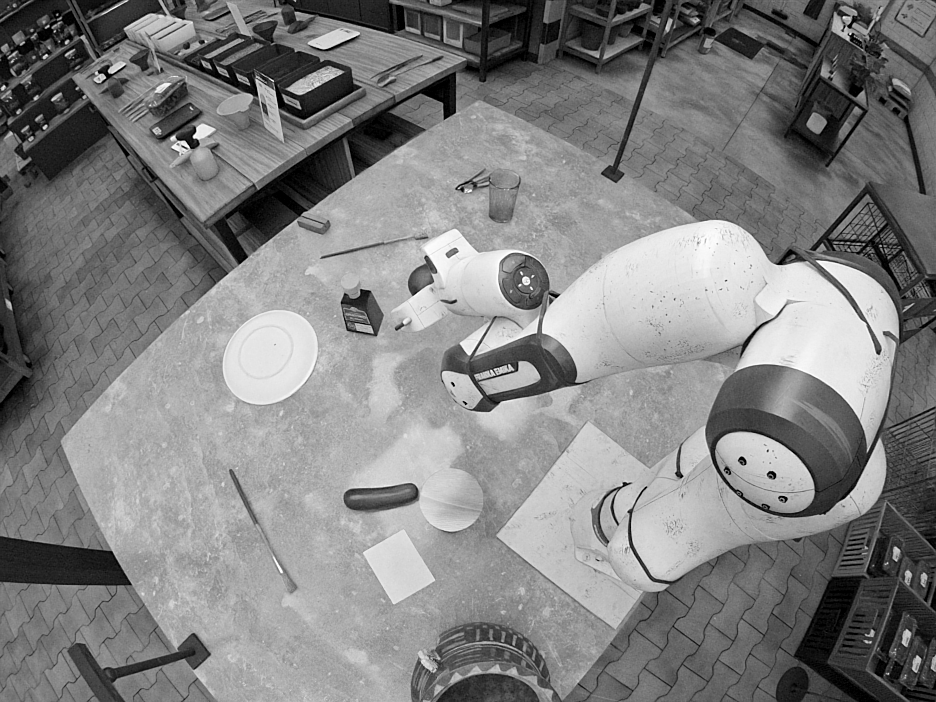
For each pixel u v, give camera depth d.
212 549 0.756
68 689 1.060
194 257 2.125
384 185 1.222
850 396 0.165
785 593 1.334
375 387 0.930
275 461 0.850
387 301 1.032
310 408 0.906
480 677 0.654
